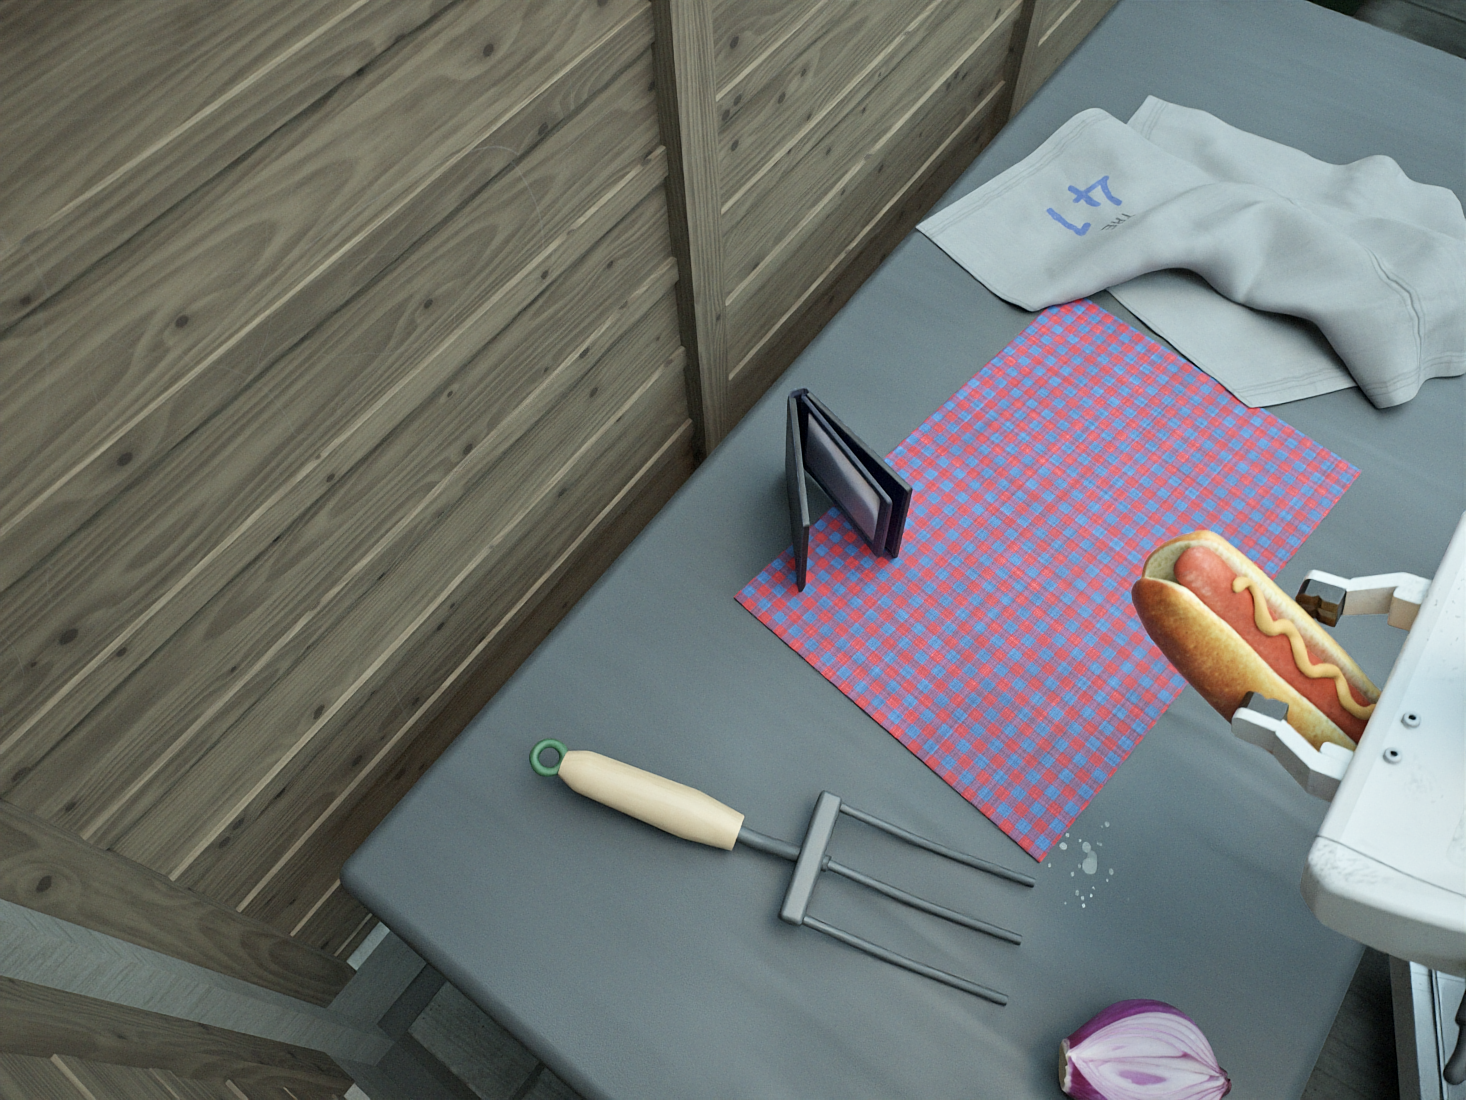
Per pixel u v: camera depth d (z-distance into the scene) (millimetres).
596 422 870
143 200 440
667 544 745
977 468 767
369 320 593
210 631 618
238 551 595
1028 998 595
